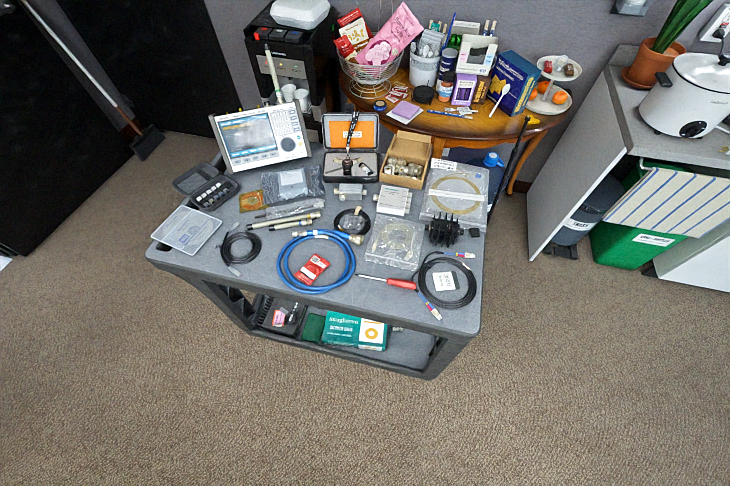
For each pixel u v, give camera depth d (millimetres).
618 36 1394
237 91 2118
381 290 913
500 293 1815
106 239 2018
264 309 1512
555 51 1496
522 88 1363
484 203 1090
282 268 952
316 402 1509
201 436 1433
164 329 1701
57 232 2047
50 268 1904
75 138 2029
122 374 1577
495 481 1345
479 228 1033
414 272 945
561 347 1650
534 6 1379
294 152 1140
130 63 2135
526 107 1508
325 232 997
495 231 2052
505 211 2143
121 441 1423
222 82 2082
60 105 1908
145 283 1849
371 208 1078
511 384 1552
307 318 1532
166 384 1552
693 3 1149
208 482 1343
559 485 1337
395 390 1538
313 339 1477
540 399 1516
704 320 1729
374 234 1020
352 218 1036
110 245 1993
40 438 1429
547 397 1521
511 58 1384
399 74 1679
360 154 1181
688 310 1760
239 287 974
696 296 1806
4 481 1344
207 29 1813
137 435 1436
